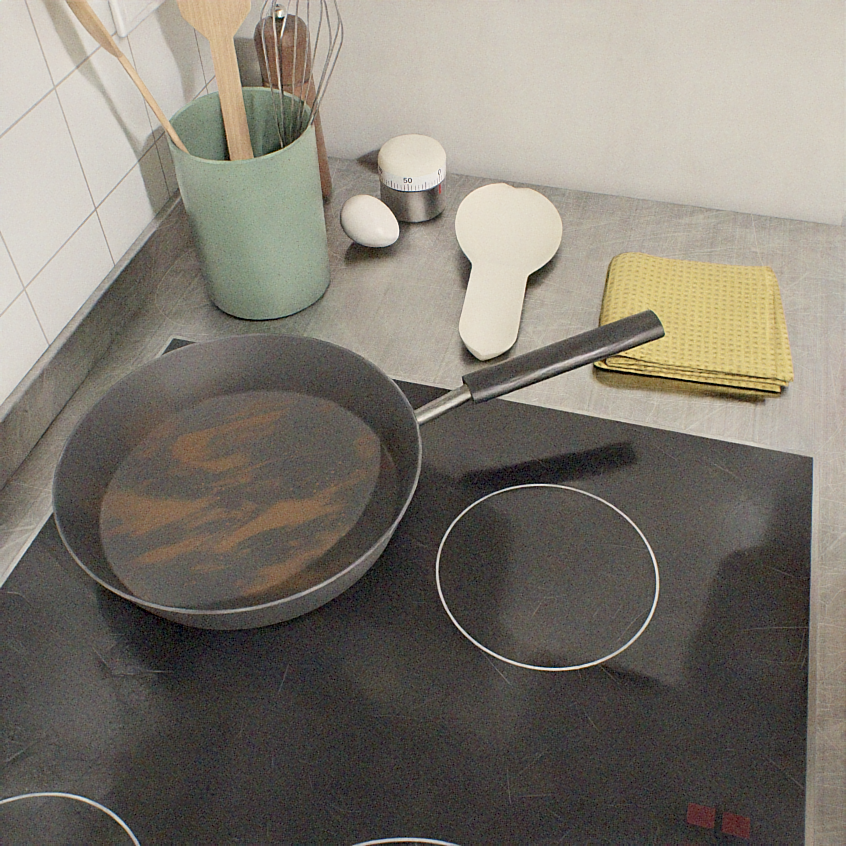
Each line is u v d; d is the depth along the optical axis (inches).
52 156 26.31
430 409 25.27
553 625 22.77
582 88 32.60
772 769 20.24
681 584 23.44
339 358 27.03
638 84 31.93
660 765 20.38
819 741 20.83
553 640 22.50
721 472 25.82
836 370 28.61
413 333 30.35
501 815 19.77
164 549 24.42
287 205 28.18
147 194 31.40
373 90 34.98
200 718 21.44
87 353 29.21
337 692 21.77
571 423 27.22
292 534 24.61
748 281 30.61
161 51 30.58
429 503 25.41
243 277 29.66
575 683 21.73
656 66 31.31
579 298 31.26
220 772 20.58
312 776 20.46
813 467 25.88
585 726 21.03
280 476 25.96
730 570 23.67
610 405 27.92
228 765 20.68
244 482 25.86
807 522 24.59
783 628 22.52
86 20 23.63
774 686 21.53
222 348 27.45
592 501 25.28
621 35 30.91
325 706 21.55
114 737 21.20
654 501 25.22
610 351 25.38
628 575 23.67
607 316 29.76
